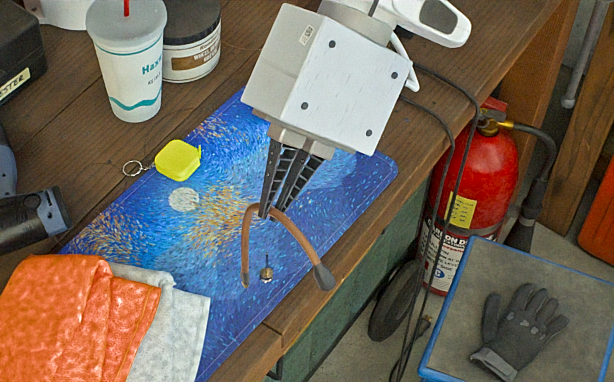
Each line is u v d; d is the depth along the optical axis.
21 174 1.210
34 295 1.032
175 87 1.309
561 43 1.833
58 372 0.982
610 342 1.644
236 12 1.404
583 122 2.068
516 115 2.000
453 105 1.309
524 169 2.194
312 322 1.706
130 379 1.017
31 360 0.982
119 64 1.170
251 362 1.066
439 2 0.751
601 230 2.231
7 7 1.253
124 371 0.998
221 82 1.318
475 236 1.771
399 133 1.274
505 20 1.419
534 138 2.105
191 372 1.047
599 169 2.298
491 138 1.889
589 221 2.241
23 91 1.296
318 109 0.761
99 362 0.990
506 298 1.691
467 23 0.753
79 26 1.366
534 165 2.493
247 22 1.391
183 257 1.142
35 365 0.977
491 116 1.853
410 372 2.122
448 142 1.314
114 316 1.034
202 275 1.128
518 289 1.703
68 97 1.292
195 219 1.176
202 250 1.149
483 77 1.344
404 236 1.991
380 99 0.798
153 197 1.193
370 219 1.189
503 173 1.913
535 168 2.487
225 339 1.079
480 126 1.831
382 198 1.209
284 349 1.208
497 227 2.052
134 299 1.045
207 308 1.088
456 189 1.459
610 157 2.249
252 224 1.175
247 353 1.072
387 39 0.779
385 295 2.025
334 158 1.241
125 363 1.003
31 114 1.272
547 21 1.782
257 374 1.081
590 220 2.237
